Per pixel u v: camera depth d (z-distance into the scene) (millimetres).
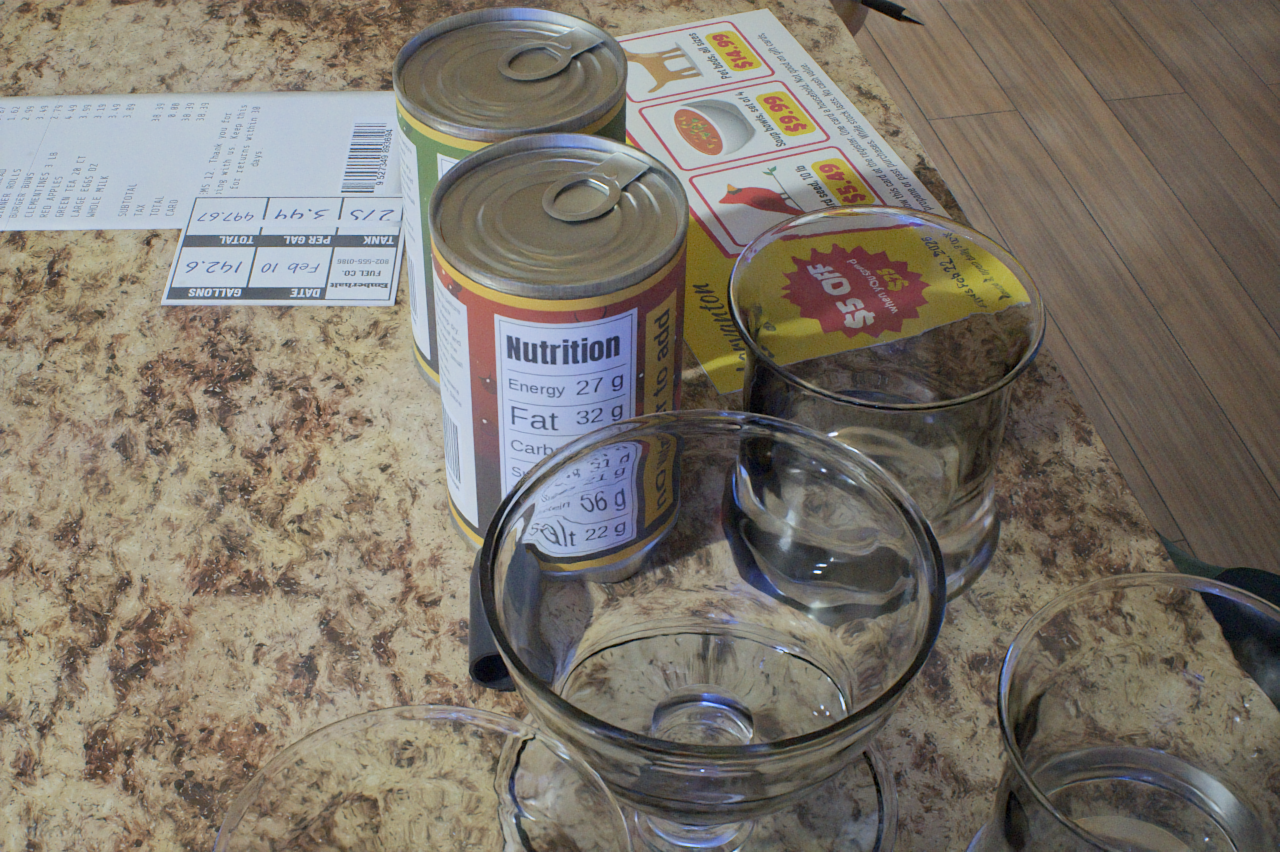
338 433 642
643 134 766
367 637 576
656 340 544
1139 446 1968
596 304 522
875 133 765
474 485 580
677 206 549
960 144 2375
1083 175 2326
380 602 586
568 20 620
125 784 536
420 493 621
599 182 554
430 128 581
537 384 540
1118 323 2116
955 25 2589
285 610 585
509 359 537
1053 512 609
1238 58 2535
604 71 601
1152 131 2399
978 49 2543
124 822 526
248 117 782
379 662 569
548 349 531
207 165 758
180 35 833
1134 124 2410
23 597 589
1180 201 2286
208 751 545
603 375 539
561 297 519
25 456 636
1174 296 2150
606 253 531
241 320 686
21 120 787
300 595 589
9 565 599
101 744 547
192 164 758
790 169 747
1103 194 2297
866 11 1443
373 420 646
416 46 612
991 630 573
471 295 529
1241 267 2190
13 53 828
